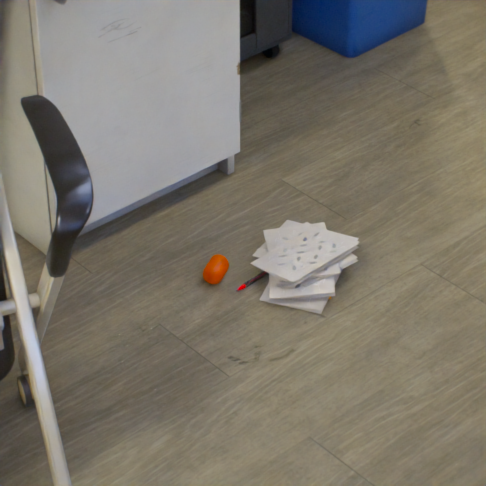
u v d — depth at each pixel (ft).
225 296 8.141
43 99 5.919
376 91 10.045
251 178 9.137
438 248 8.522
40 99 5.920
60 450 6.165
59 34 7.590
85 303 8.087
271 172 9.194
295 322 7.951
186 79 8.413
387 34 10.598
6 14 7.655
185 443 7.168
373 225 8.714
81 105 7.927
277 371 7.614
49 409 6.151
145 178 8.549
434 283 8.243
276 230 8.468
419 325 7.931
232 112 8.826
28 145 8.068
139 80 8.150
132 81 8.115
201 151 8.788
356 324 7.938
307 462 7.060
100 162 8.227
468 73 10.257
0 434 7.219
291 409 7.373
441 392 7.481
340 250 8.181
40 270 8.338
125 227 8.693
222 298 8.126
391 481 6.955
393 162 9.293
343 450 7.129
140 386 7.515
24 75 7.774
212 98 8.643
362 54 10.486
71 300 8.109
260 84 10.123
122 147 8.297
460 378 7.571
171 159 8.632
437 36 10.717
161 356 7.713
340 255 8.174
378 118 9.745
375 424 7.282
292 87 10.089
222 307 8.059
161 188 8.686
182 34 8.224
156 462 7.058
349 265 8.383
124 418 7.316
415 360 7.689
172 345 7.788
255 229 8.678
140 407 7.383
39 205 8.264
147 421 7.298
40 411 6.145
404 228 8.689
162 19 8.062
